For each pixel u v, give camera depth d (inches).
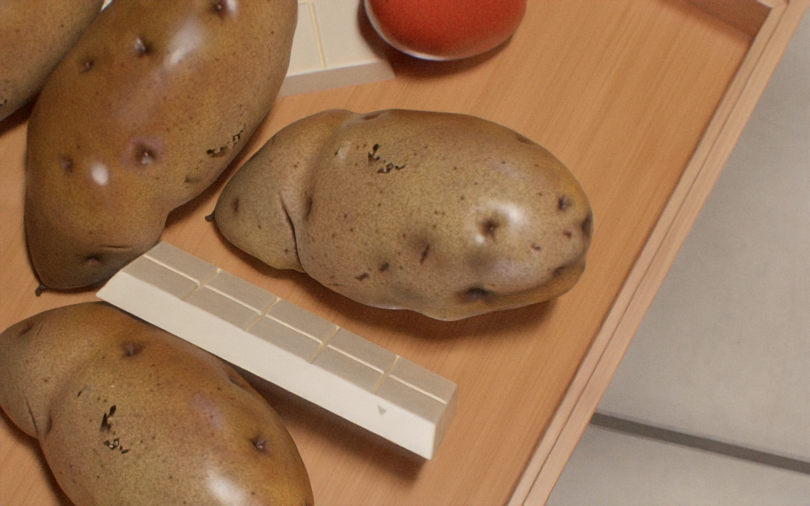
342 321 32.20
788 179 33.53
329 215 30.10
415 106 33.08
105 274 31.38
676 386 32.66
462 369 32.06
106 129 29.97
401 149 29.78
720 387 32.67
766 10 32.59
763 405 32.62
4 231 32.43
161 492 28.49
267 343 29.73
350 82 33.06
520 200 29.01
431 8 31.05
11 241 32.39
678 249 31.13
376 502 31.53
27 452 31.59
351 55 32.80
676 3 33.60
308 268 30.98
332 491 31.55
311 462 31.65
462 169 29.23
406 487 31.59
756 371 32.75
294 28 30.87
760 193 33.46
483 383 32.01
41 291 32.01
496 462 31.72
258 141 32.88
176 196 30.77
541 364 32.10
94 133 30.02
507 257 29.06
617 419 32.58
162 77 29.83
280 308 31.39
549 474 30.26
